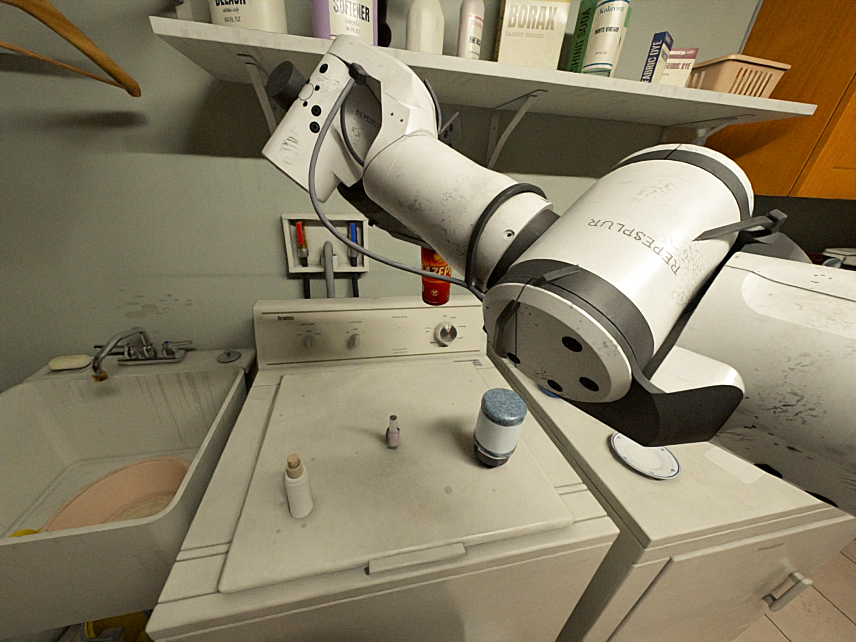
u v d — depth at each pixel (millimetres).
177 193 820
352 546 437
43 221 791
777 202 1217
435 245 218
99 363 741
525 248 179
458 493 518
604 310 116
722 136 983
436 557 431
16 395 815
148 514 818
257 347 831
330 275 905
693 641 842
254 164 824
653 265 124
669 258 126
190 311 963
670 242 128
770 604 764
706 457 642
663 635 750
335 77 237
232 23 574
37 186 757
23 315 878
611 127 963
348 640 481
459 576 459
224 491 526
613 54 652
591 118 937
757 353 112
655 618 672
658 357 146
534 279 130
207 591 403
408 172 208
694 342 125
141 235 846
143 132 751
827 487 111
